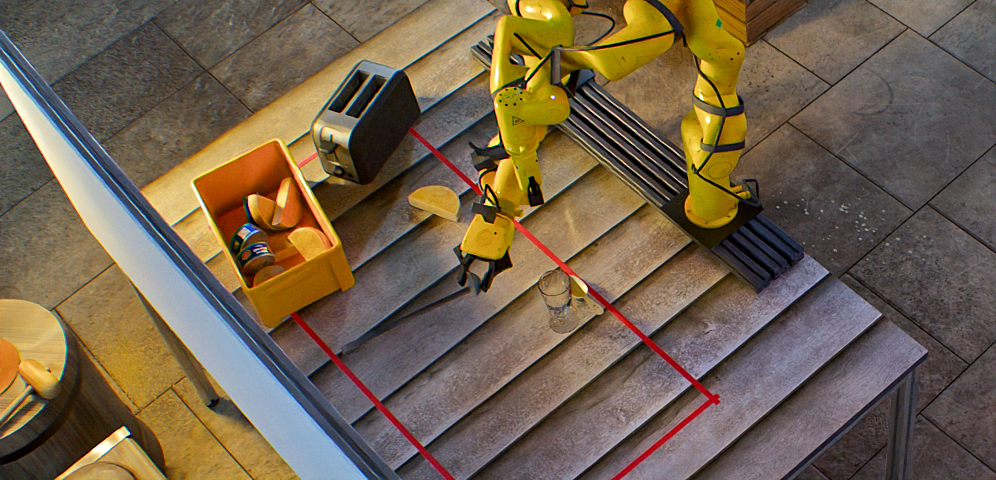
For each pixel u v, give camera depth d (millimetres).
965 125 4886
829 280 3501
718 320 3439
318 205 3429
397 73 3628
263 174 3593
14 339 3678
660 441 3265
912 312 4481
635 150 3666
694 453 3250
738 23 5008
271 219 3517
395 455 3244
